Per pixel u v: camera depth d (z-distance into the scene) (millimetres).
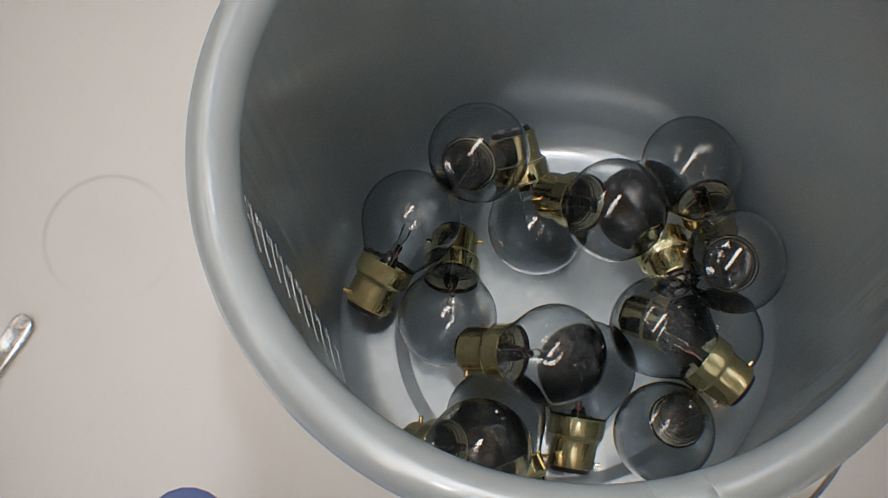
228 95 735
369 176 953
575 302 985
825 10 801
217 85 734
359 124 903
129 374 982
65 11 1039
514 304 985
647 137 997
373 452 694
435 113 959
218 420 974
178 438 972
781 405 892
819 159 870
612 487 692
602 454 963
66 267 998
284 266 811
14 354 982
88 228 1004
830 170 861
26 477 967
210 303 992
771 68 869
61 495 964
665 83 942
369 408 703
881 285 777
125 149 1016
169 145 1017
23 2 1041
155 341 986
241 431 973
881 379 699
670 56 918
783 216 934
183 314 990
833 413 697
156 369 982
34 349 986
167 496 895
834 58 816
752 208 967
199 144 728
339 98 865
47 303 993
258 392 978
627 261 991
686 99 944
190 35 1035
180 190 1010
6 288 995
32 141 1018
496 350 912
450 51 912
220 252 716
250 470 967
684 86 935
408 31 874
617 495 689
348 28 829
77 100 1025
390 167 970
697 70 916
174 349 985
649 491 690
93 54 1032
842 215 855
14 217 1006
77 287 995
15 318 987
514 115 994
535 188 940
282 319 711
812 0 805
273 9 751
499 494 689
